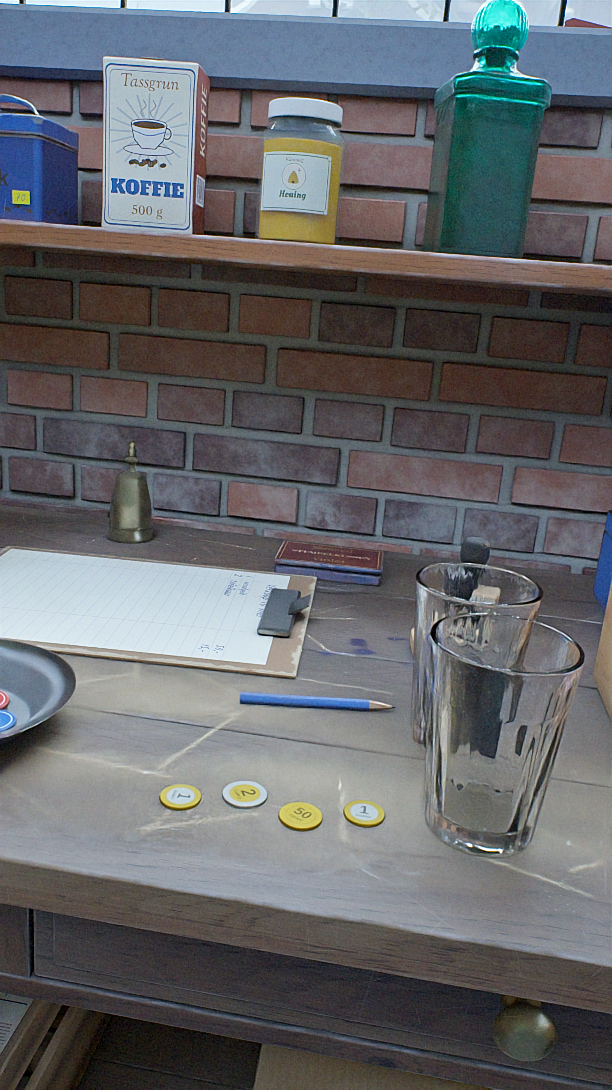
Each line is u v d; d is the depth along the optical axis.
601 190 0.863
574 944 0.379
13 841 0.417
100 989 0.502
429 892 0.405
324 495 0.997
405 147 0.880
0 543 0.869
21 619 0.672
